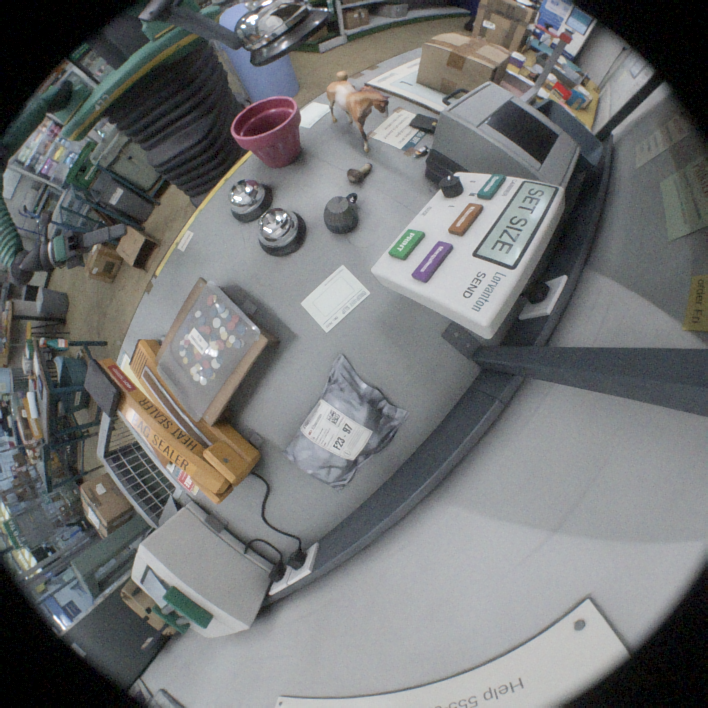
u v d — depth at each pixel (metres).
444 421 0.392
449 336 0.397
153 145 0.392
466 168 0.301
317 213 0.413
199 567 0.297
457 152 0.281
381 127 0.397
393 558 0.262
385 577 0.236
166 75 0.187
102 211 0.915
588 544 0.080
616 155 0.239
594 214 0.263
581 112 0.420
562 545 0.100
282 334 0.423
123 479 0.502
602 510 0.090
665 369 0.061
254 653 0.190
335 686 0.083
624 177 0.206
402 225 0.402
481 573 0.143
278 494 0.432
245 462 0.363
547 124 0.203
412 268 0.257
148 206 1.308
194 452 0.315
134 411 0.281
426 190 0.396
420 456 0.374
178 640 0.370
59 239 0.168
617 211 0.226
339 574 0.316
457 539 0.207
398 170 0.399
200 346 0.340
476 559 0.163
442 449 0.330
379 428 0.387
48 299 1.190
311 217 0.414
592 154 0.245
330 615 0.224
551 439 0.196
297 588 0.322
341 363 0.410
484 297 0.193
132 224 1.248
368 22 0.980
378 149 0.401
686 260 0.070
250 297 0.426
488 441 0.299
